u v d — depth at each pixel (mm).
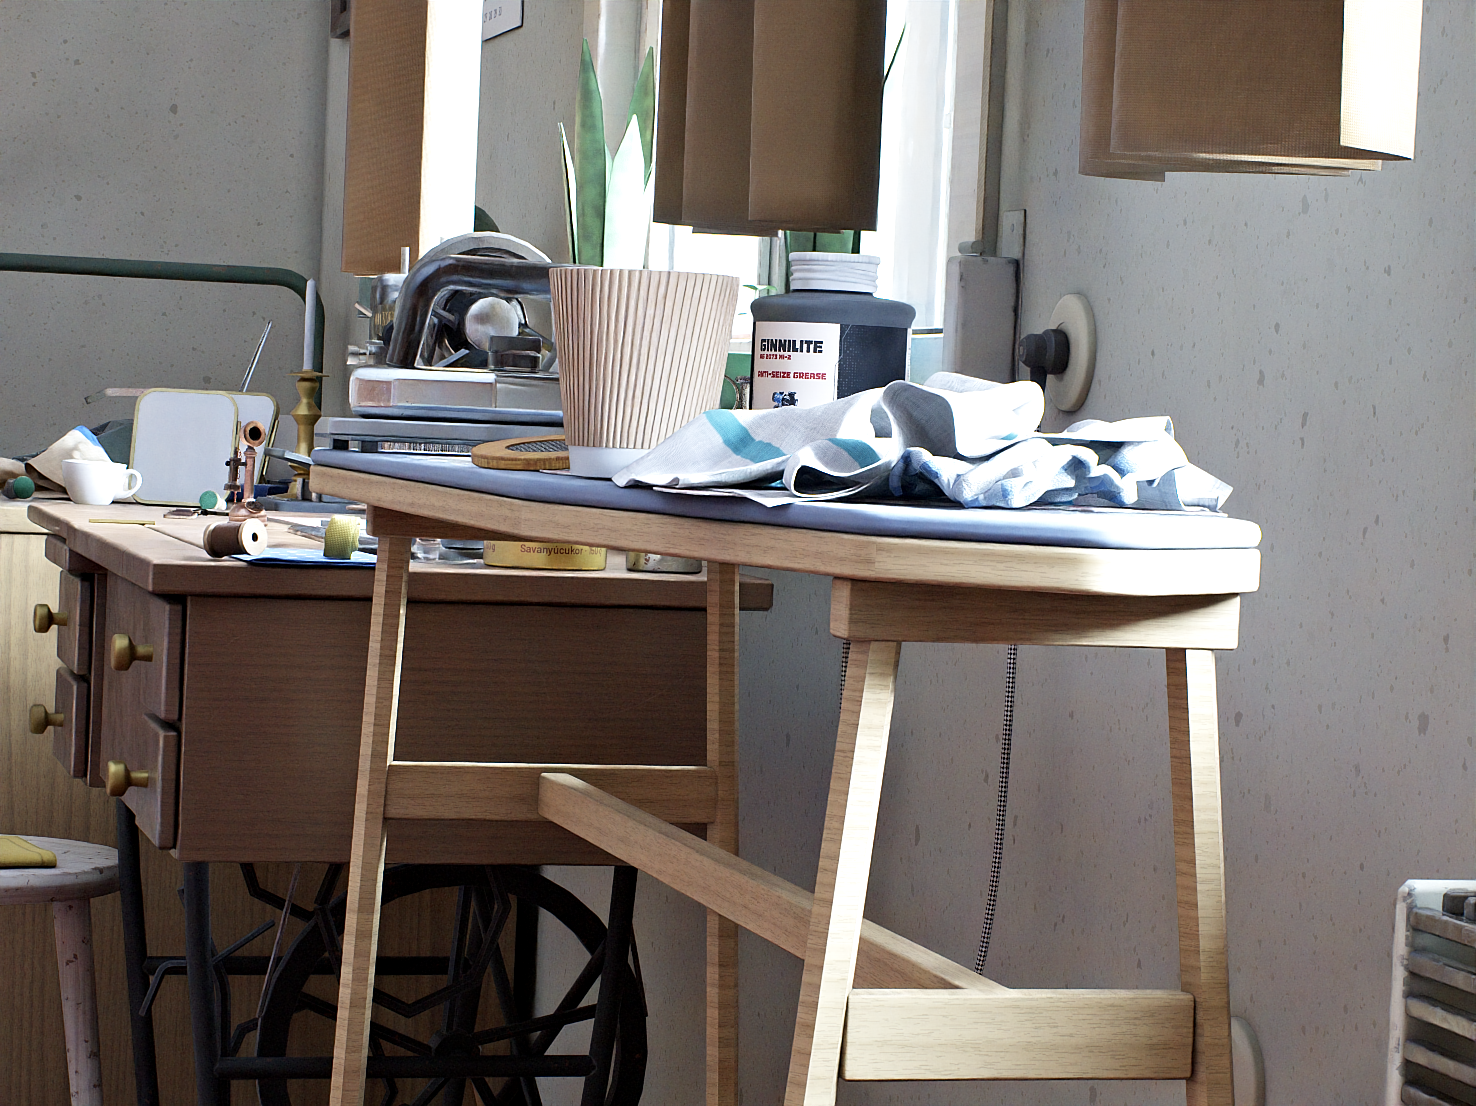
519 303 2965
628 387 1909
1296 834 2155
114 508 3731
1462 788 1953
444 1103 3444
